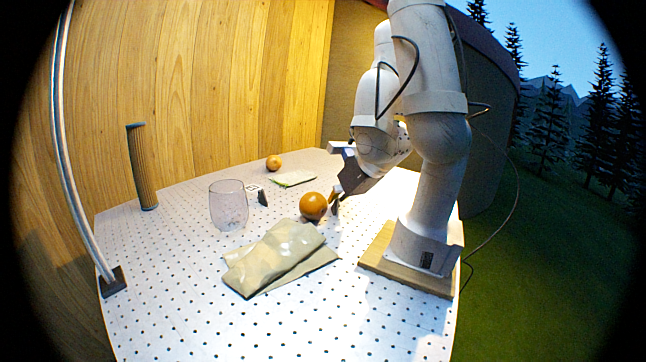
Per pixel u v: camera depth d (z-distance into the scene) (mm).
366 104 310
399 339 223
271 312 254
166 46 459
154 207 439
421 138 220
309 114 1385
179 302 225
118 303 170
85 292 320
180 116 639
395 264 356
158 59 458
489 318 928
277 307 264
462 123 192
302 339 220
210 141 808
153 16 346
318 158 1052
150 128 540
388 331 237
